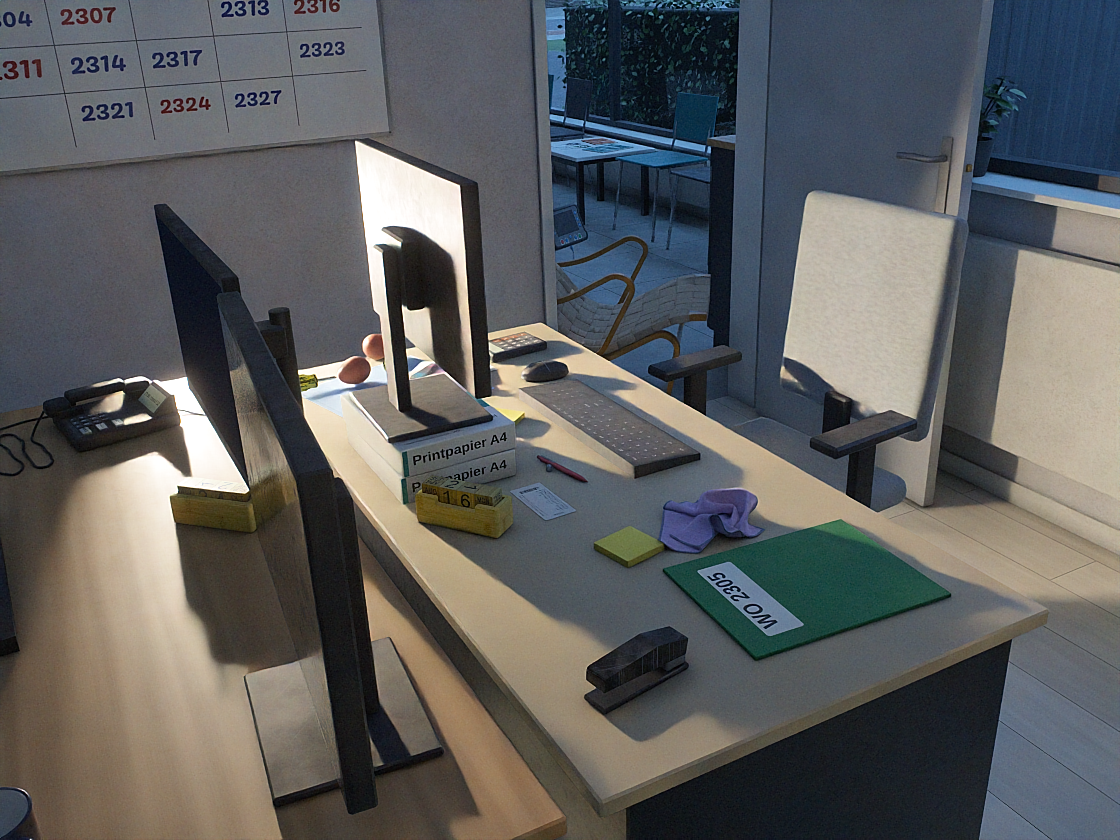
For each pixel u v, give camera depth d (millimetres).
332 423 2064
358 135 2826
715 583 1470
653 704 1243
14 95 2415
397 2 2770
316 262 2903
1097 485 2817
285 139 2738
